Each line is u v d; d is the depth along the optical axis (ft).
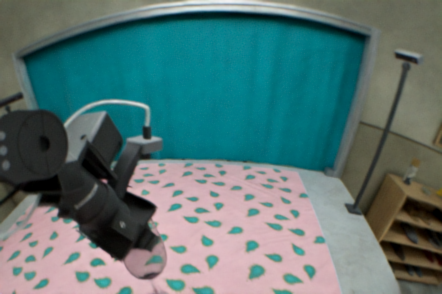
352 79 1.848
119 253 0.951
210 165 3.170
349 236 2.154
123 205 0.939
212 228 2.261
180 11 1.506
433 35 1.214
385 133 1.573
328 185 2.817
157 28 1.789
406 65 0.949
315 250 2.031
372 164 1.896
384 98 2.675
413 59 0.850
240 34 1.757
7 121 0.357
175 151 3.267
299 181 2.851
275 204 2.496
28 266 2.108
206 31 1.777
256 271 1.904
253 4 1.333
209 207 2.487
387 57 2.015
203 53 2.027
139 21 1.696
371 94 2.721
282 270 1.899
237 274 1.894
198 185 2.802
